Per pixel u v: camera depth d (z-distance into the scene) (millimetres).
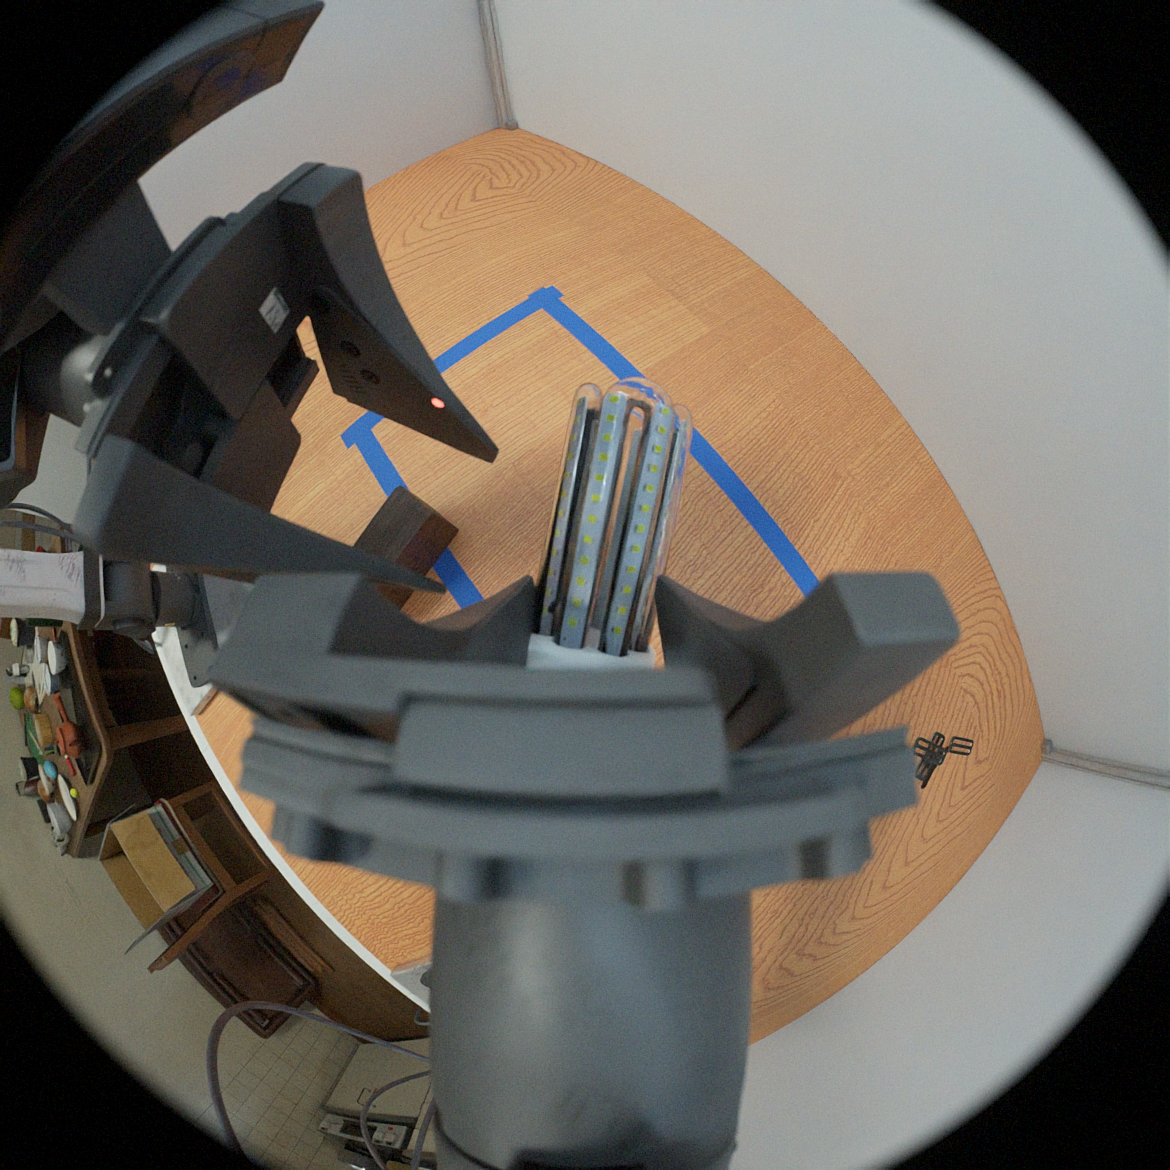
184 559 60
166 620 289
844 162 188
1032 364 170
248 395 85
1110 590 165
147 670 1136
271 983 814
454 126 397
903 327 286
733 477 363
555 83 300
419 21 151
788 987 299
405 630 57
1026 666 332
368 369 116
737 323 381
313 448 377
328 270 73
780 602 351
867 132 140
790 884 320
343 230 67
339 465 373
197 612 330
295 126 232
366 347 104
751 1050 271
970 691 334
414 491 368
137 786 1019
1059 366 142
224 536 70
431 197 417
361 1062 735
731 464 365
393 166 415
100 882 468
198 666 328
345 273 77
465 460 370
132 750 1110
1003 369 205
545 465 368
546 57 252
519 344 382
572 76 274
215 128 140
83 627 178
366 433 376
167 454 70
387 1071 678
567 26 181
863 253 261
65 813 389
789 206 284
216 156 185
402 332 104
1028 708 325
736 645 75
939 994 163
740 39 119
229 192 257
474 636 87
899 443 365
